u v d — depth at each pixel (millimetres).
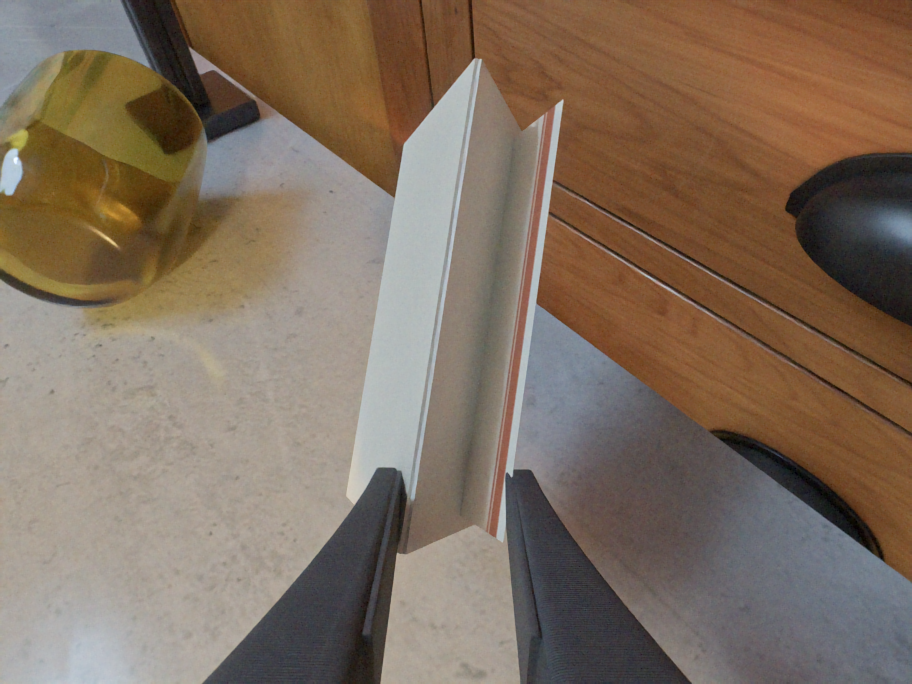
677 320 302
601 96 264
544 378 220
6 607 179
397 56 374
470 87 112
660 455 196
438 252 112
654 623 163
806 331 246
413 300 122
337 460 204
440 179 119
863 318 222
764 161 221
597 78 261
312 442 209
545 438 204
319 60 479
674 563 173
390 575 90
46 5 528
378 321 148
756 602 165
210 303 259
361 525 91
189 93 352
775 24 192
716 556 174
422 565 178
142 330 252
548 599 76
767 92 206
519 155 131
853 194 189
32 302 269
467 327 119
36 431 221
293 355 236
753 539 176
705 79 222
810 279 231
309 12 450
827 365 246
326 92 500
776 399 278
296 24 477
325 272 267
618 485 190
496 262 132
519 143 132
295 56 511
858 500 271
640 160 266
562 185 321
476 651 162
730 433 313
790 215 224
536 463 198
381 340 142
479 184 118
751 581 168
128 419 222
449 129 120
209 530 191
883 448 245
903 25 166
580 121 282
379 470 108
